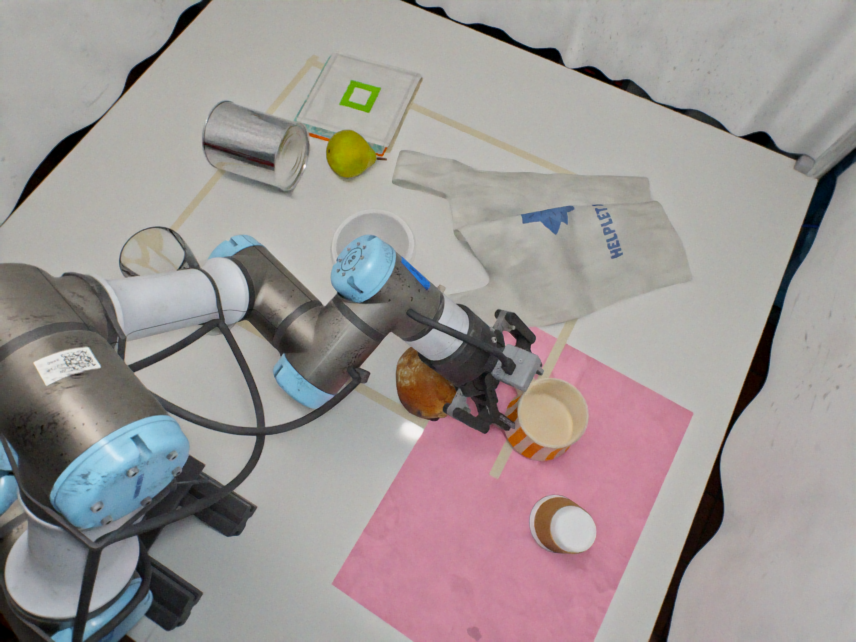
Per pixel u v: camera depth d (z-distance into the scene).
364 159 0.800
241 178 0.845
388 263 0.466
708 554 0.626
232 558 0.656
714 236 0.799
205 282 0.456
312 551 0.658
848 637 0.374
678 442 0.697
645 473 0.684
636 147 0.855
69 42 0.790
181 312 0.434
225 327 0.463
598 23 0.834
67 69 0.804
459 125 0.874
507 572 0.647
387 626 0.629
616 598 0.636
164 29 0.933
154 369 0.740
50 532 0.346
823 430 0.514
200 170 0.851
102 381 0.314
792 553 0.494
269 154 0.751
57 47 0.777
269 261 0.519
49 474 0.289
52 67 0.784
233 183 0.842
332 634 0.627
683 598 0.618
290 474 0.690
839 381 0.536
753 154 0.848
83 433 0.292
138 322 0.402
